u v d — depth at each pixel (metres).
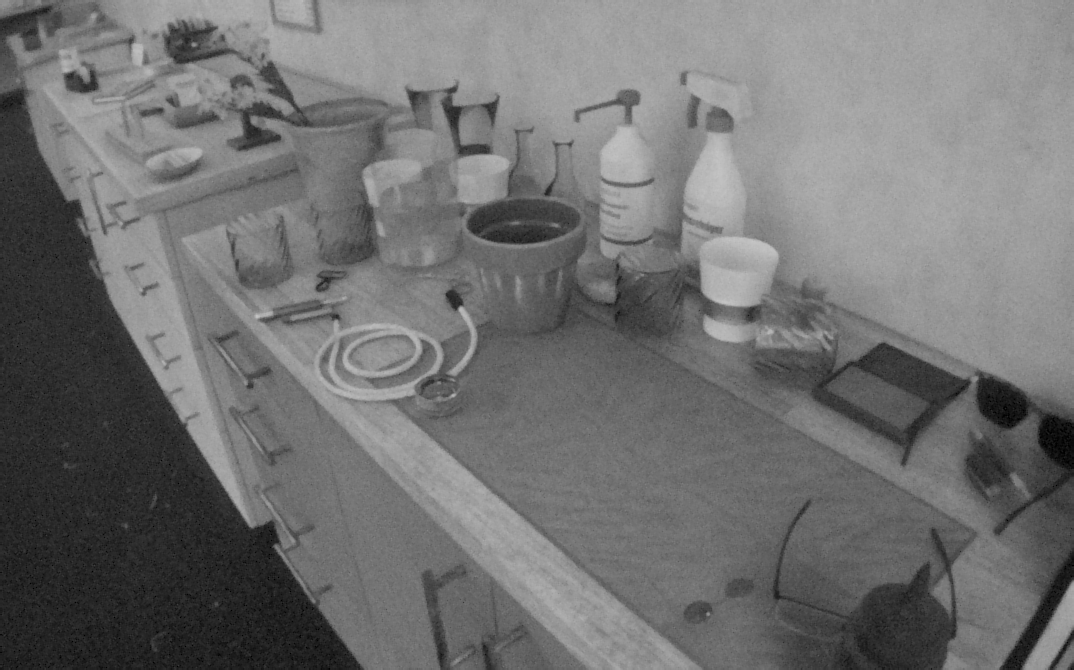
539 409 0.786
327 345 0.888
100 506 1.866
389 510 0.844
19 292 2.953
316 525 1.186
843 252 0.912
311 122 1.234
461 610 0.780
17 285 3.011
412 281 1.034
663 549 0.619
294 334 0.929
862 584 0.571
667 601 0.573
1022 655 0.871
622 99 0.965
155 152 1.400
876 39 0.775
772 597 0.569
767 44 0.888
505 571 0.617
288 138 1.461
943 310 0.828
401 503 0.801
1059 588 0.804
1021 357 0.767
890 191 0.831
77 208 3.756
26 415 2.210
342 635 1.394
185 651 1.490
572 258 0.853
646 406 0.783
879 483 0.667
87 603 1.588
